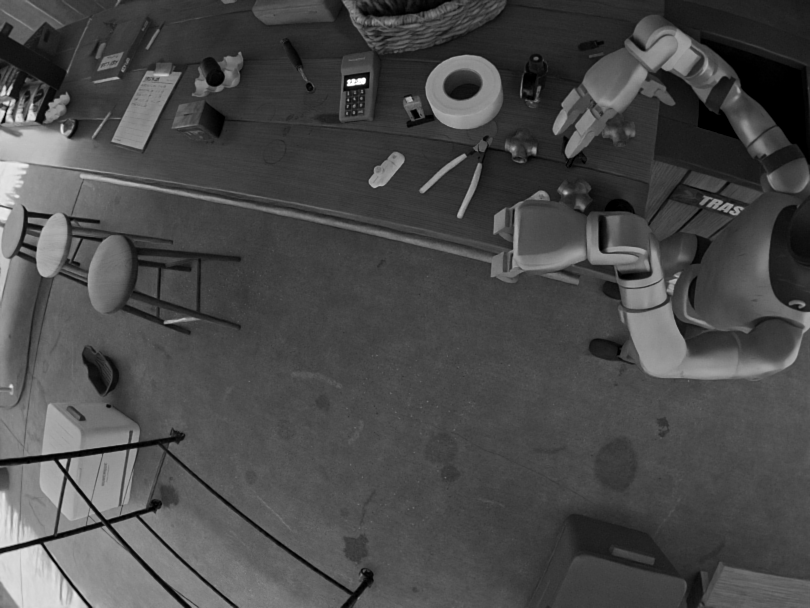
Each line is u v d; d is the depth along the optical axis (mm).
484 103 778
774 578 842
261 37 1067
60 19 2647
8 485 2670
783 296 445
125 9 1392
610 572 1044
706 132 754
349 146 917
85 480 1828
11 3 2173
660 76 725
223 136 1045
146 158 1141
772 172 474
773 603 823
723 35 753
